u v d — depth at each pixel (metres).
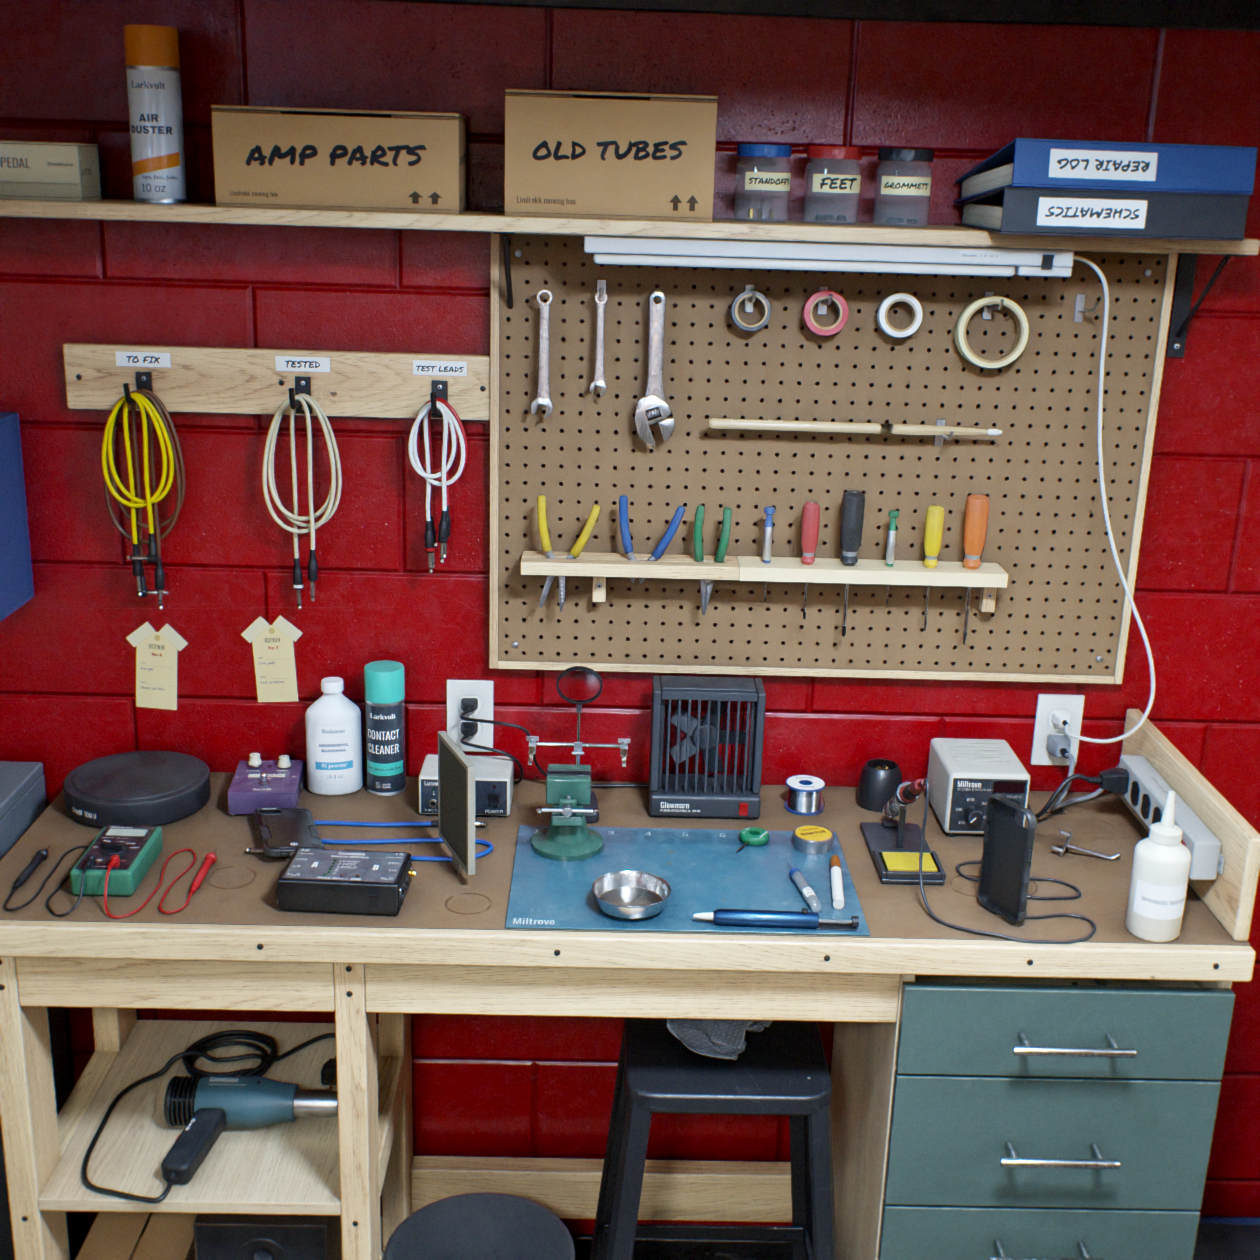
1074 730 2.312
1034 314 2.109
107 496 2.137
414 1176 2.448
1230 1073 2.496
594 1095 2.491
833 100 2.049
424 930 1.860
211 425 2.164
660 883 1.946
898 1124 1.949
